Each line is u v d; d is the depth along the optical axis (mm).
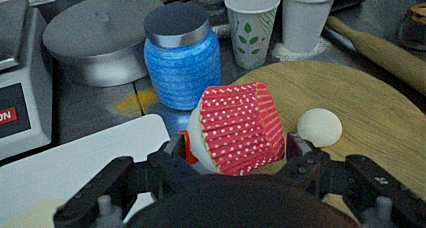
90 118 397
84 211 98
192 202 59
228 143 159
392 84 395
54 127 390
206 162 176
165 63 329
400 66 380
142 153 333
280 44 483
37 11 489
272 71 386
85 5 500
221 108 163
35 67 387
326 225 53
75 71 420
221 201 56
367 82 356
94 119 395
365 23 508
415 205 94
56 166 330
